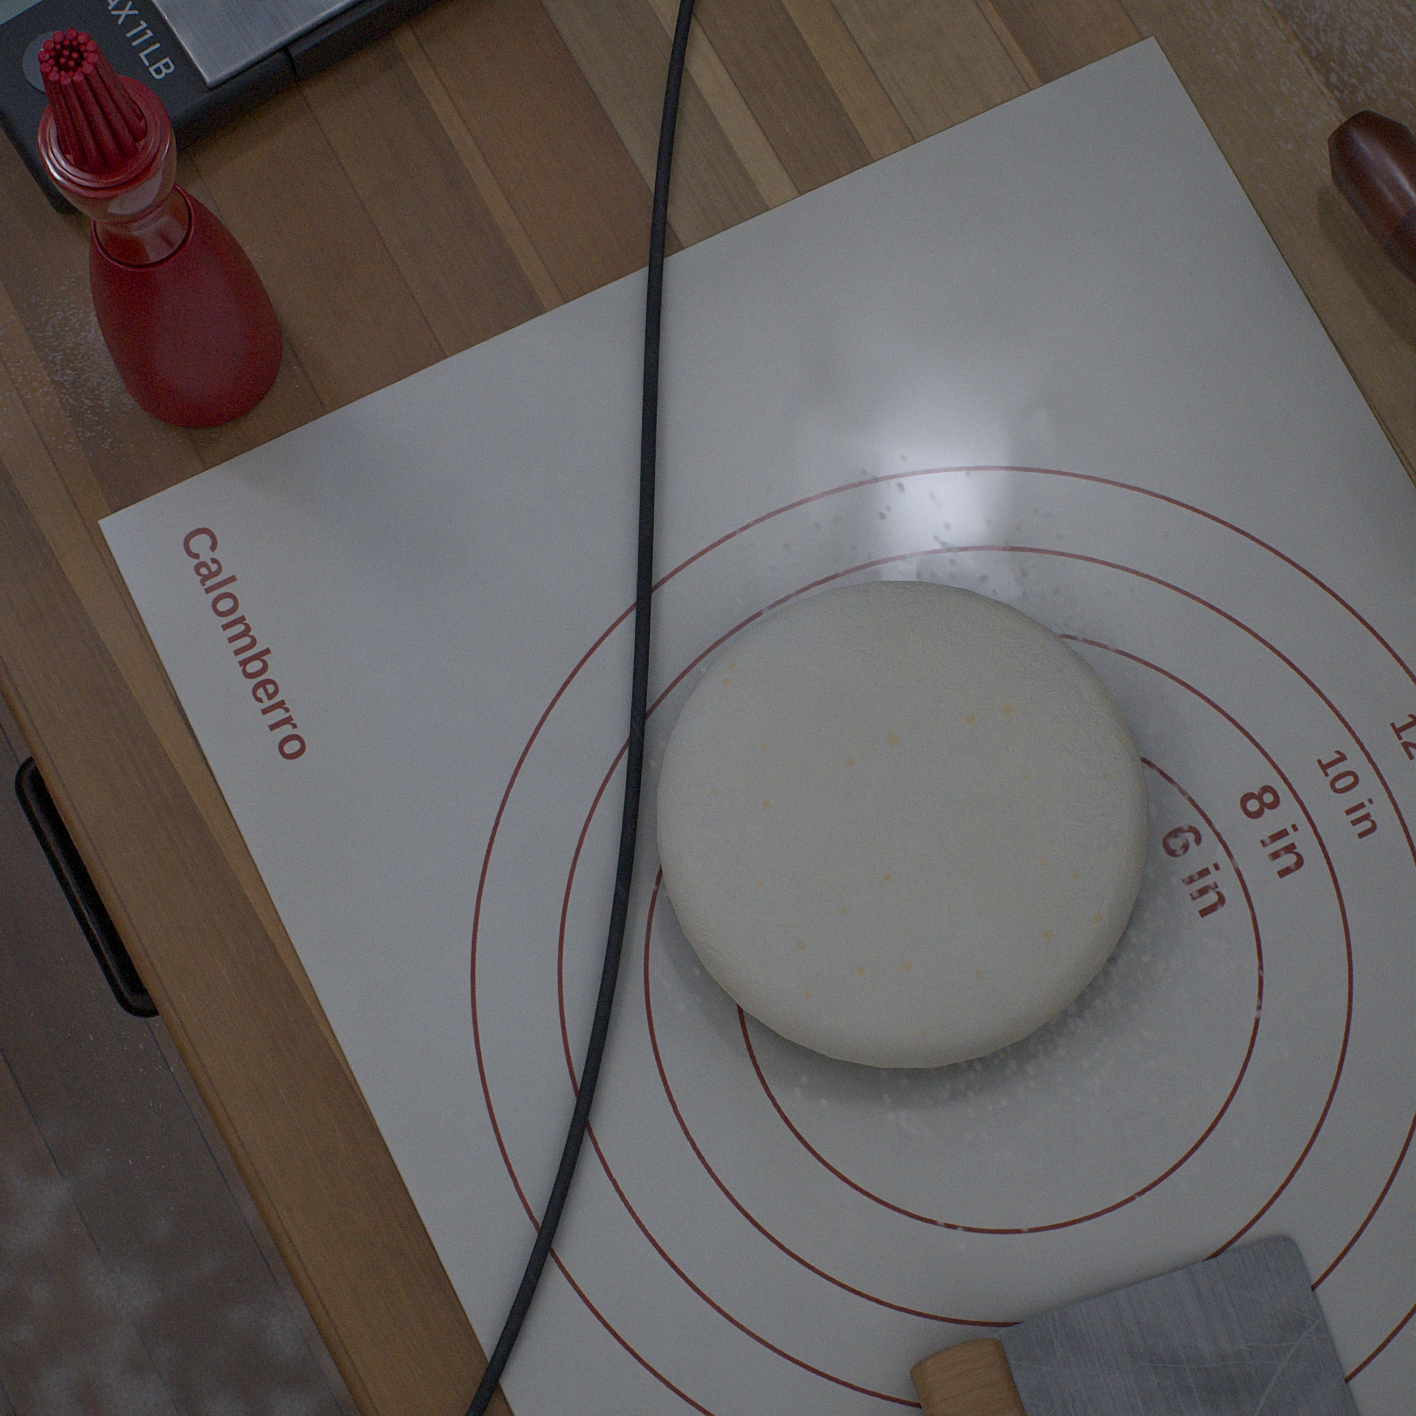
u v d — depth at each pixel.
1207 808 0.899
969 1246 0.869
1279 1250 0.866
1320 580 0.916
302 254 0.945
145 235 0.827
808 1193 0.873
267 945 0.893
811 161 0.951
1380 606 0.914
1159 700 0.907
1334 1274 0.866
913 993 0.858
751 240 0.943
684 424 0.929
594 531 0.921
